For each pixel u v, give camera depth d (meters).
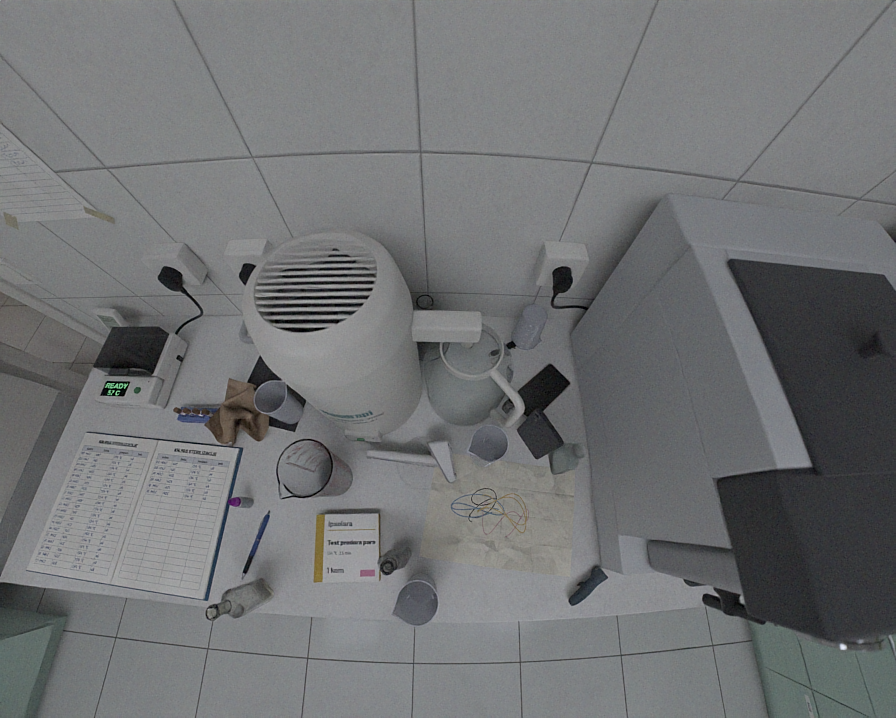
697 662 1.179
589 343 0.667
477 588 0.562
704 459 0.340
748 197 0.454
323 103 0.358
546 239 0.569
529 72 0.328
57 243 0.541
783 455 0.256
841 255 0.372
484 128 0.390
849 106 0.323
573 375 0.746
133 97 0.334
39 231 0.512
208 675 1.125
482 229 0.553
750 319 0.318
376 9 0.277
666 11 0.268
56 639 1.123
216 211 0.500
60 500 0.583
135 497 0.594
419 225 0.546
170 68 0.311
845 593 0.209
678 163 0.415
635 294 0.491
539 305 0.761
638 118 0.365
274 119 0.372
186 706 1.076
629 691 1.141
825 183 0.418
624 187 0.459
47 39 0.275
